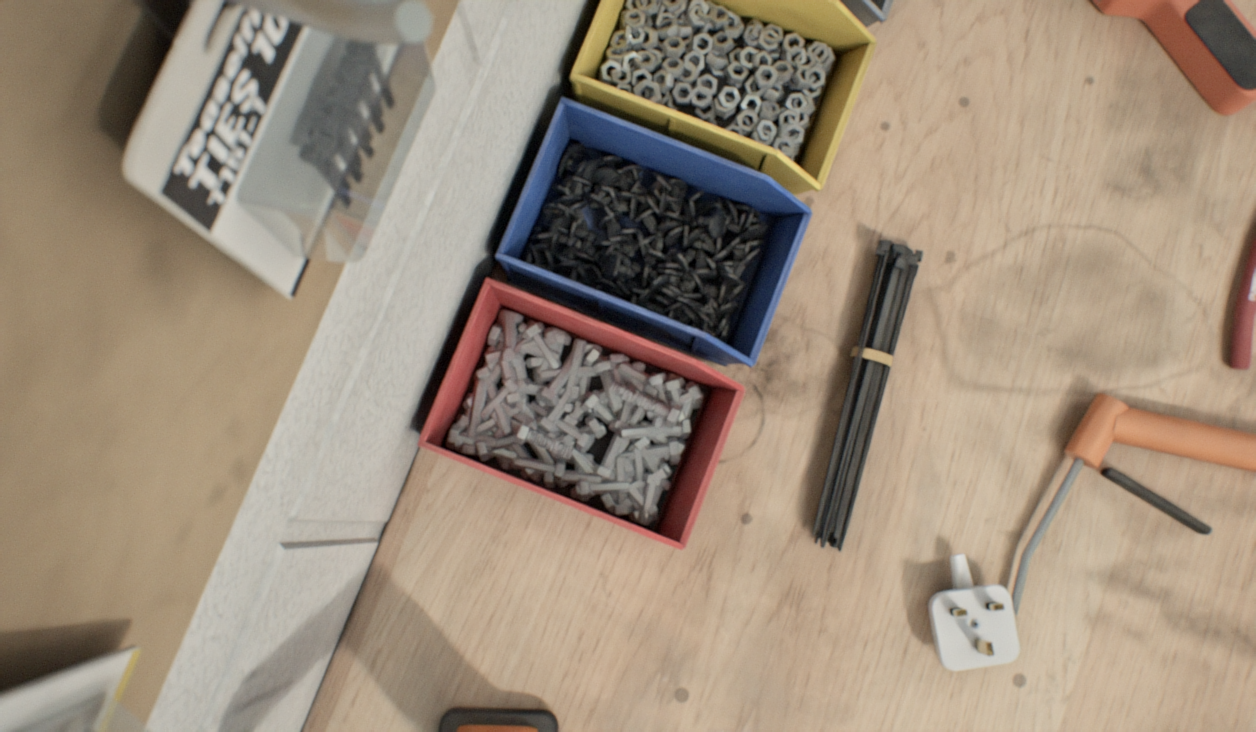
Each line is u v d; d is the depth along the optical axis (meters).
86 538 0.314
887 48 0.811
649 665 0.755
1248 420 0.778
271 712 0.646
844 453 0.756
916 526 0.767
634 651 0.756
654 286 0.764
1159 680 0.755
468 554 0.763
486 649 0.755
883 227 0.794
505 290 0.711
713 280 0.784
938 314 0.786
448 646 0.756
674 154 0.740
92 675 0.321
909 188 0.798
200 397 0.353
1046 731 0.751
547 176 0.763
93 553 0.322
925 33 0.812
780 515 0.768
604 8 0.735
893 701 0.753
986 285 0.789
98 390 0.289
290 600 0.594
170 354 0.322
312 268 0.406
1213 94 0.794
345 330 0.512
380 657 0.754
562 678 0.753
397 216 0.523
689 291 0.771
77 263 0.258
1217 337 0.785
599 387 0.771
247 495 0.467
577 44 0.777
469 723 0.734
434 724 0.749
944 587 0.762
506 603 0.759
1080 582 0.763
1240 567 0.765
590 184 0.778
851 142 0.802
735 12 0.800
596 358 0.764
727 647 0.756
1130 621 0.760
